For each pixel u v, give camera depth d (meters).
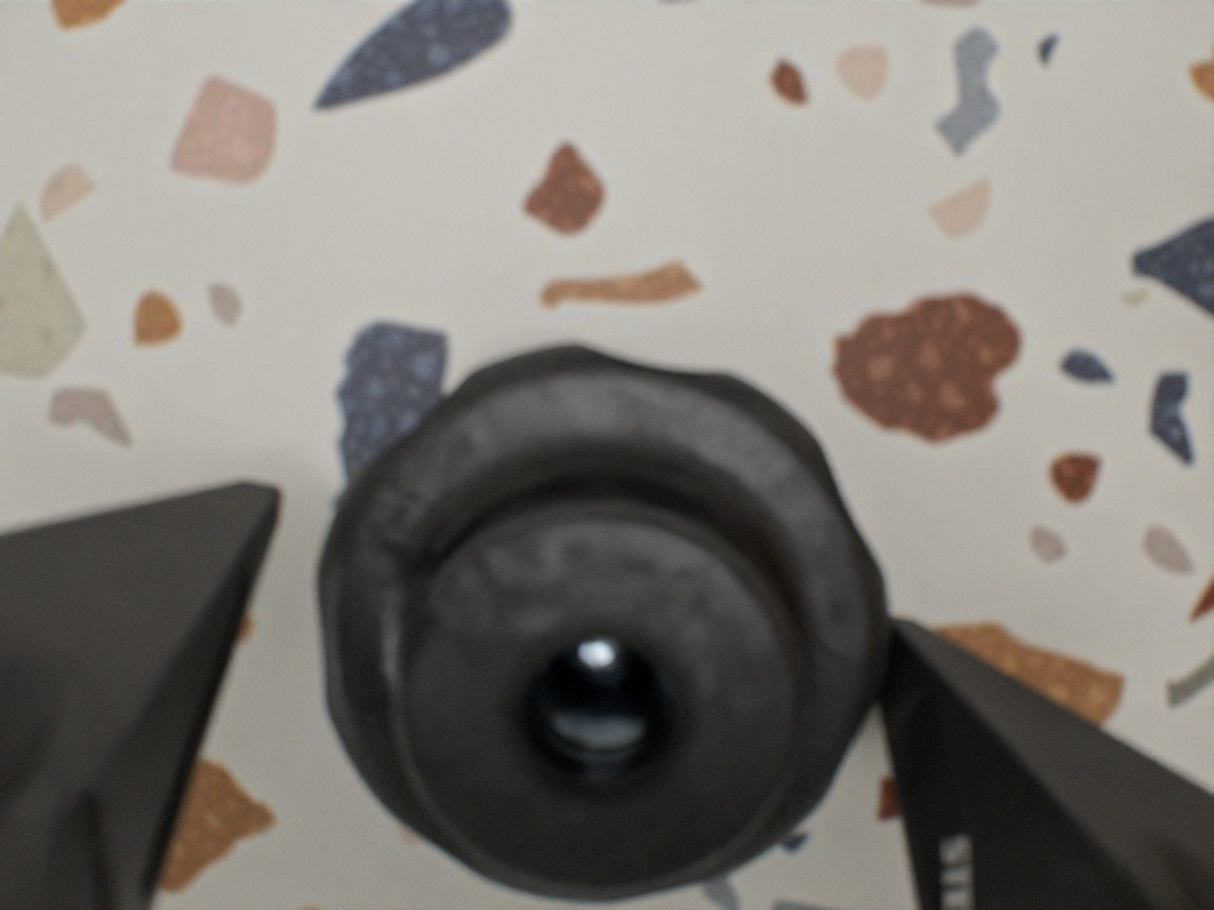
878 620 0.094
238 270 0.109
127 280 0.110
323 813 0.116
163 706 0.057
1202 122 0.105
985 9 0.105
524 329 0.109
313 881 0.116
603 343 0.109
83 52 0.107
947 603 0.111
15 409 0.111
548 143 0.107
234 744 0.115
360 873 0.116
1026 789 0.074
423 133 0.107
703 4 0.105
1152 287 0.107
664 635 0.075
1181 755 0.113
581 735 0.083
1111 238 0.107
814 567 0.093
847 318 0.109
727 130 0.107
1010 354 0.109
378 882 0.116
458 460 0.093
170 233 0.109
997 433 0.109
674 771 0.076
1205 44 0.104
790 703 0.075
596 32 0.106
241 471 0.112
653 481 0.090
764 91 0.106
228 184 0.108
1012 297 0.108
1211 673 0.112
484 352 0.110
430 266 0.109
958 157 0.107
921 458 0.110
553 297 0.109
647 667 0.093
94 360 0.111
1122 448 0.109
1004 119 0.106
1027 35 0.105
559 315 0.109
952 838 0.083
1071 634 0.112
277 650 0.114
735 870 0.098
